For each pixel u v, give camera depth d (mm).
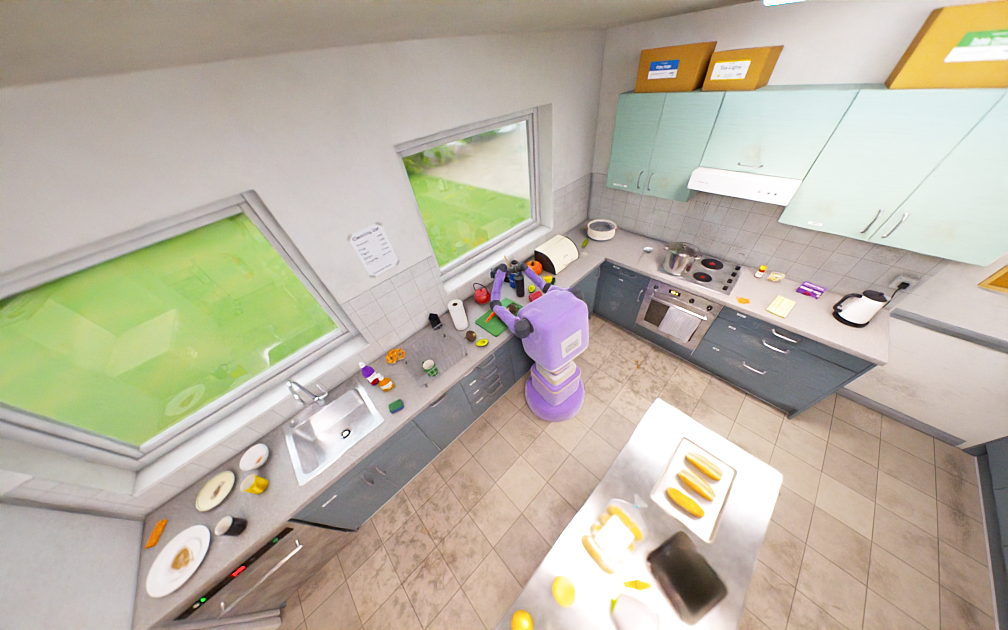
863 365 1568
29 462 996
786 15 1376
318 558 1646
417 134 1430
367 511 1812
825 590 1430
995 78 952
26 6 325
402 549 1826
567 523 1831
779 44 1450
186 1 414
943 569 1411
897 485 1713
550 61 1783
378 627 1554
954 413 1735
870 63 1274
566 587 905
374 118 1259
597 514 1148
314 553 1588
